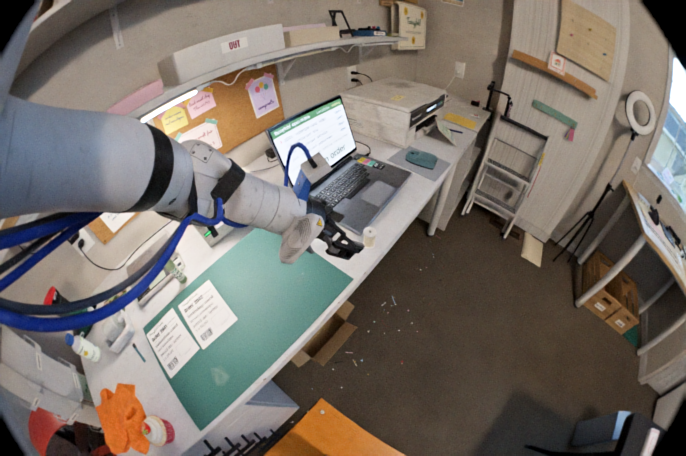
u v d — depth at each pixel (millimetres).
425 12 993
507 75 963
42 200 51
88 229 433
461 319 1141
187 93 382
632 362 559
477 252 1414
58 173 57
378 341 1113
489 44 957
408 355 1051
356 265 532
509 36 825
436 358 1023
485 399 838
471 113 1143
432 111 884
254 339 427
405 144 828
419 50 1304
